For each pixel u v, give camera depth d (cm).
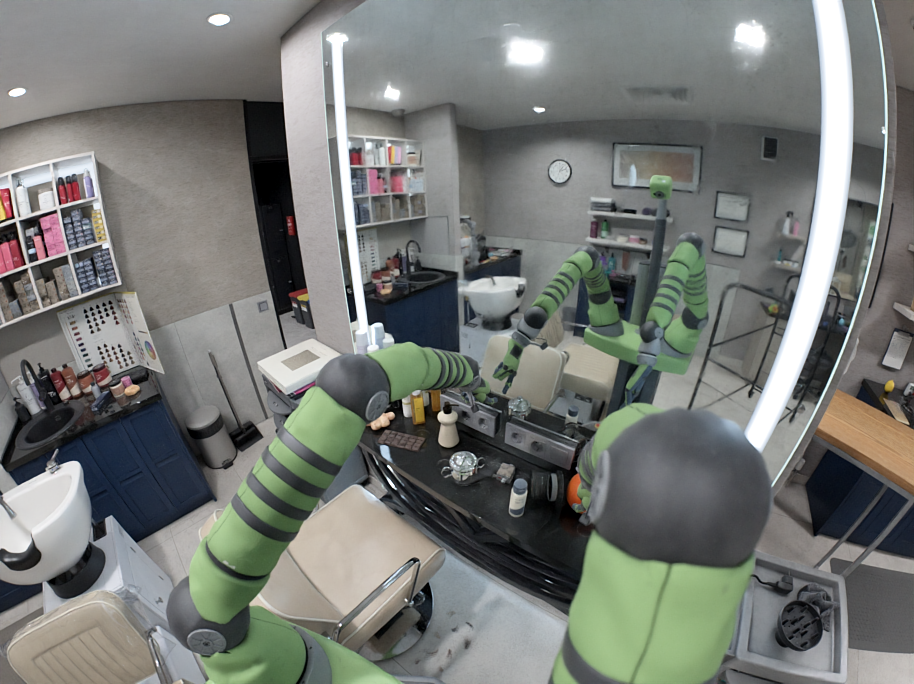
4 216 81.0
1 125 69.3
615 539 13.6
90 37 58.7
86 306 138.7
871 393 96.2
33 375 108.0
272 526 32.9
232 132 187.2
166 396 192.5
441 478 97.4
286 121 130.6
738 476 10.8
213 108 171.0
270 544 32.4
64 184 106.1
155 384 149.2
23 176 88.4
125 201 146.9
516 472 97.7
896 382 90.8
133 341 162.5
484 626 116.2
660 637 9.7
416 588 97.3
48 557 50.5
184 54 102.0
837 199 31.8
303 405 39.4
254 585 30.7
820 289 38.3
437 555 106.1
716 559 10.0
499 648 106.1
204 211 189.5
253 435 238.9
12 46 34.5
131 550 96.9
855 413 77.5
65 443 102.1
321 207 133.3
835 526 98.4
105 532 89.0
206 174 183.0
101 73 85.1
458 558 150.5
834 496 104.5
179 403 201.0
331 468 37.9
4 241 83.5
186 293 193.3
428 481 96.5
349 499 128.9
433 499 134.2
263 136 208.2
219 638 26.8
